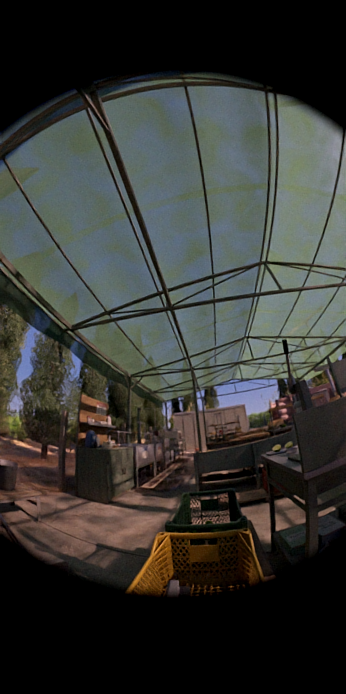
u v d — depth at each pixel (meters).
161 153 1.296
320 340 4.885
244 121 0.998
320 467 0.409
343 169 1.107
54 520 0.917
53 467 3.105
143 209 1.833
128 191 1.257
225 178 1.652
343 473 0.411
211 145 1.280
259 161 1.457
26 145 0.743
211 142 1.248
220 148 1.311
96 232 1.898
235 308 3.947
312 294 3.361
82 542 0.700
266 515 1.069
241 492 1.737
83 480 1.862
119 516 1.332
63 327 3.077
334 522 0.392
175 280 2.910
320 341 4.939
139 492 2.272
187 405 16.176
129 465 2.531
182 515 0.746
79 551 0.571
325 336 4.611
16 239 1.525
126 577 0.397
